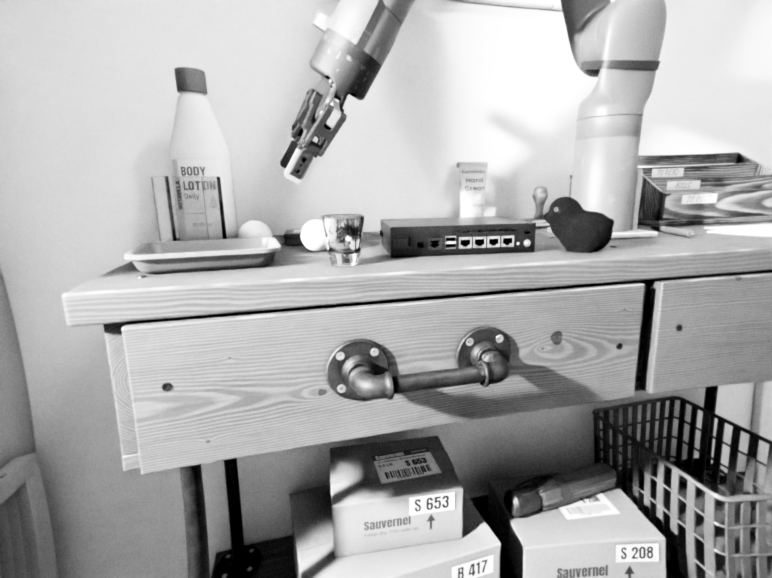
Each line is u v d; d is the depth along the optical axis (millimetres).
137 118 726
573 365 529
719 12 954
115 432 815
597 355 535
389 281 453
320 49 515
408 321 464
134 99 720
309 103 539
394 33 521
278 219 811
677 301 548
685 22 940
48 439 791
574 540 762
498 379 438
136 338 399
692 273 550
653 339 556
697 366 577
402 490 687
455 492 690
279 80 767
